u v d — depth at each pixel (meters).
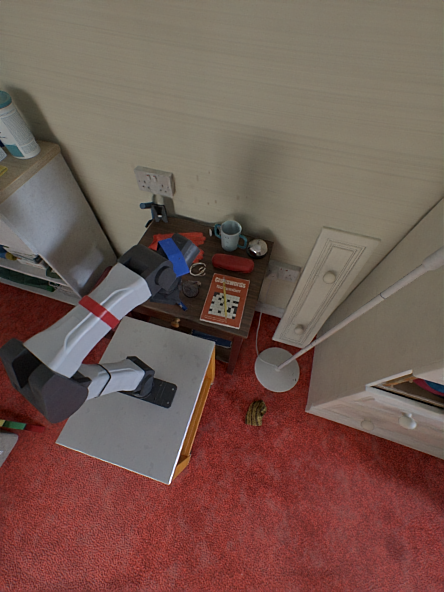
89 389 0.424
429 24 0.473
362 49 0.520
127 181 1.007
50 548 1.017
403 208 0.756
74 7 0.612
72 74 0.735
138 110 0.757
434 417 0.789
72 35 0.658
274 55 0.564
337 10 0.490
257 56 0.574
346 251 0.922
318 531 1.049
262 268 0.935
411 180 0.687
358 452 1.188
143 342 0.805
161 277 0.421
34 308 1.543
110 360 0.774
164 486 1.113
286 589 0.969
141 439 0.670
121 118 0.795
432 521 1.076
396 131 0.610
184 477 1.130
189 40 0.589
